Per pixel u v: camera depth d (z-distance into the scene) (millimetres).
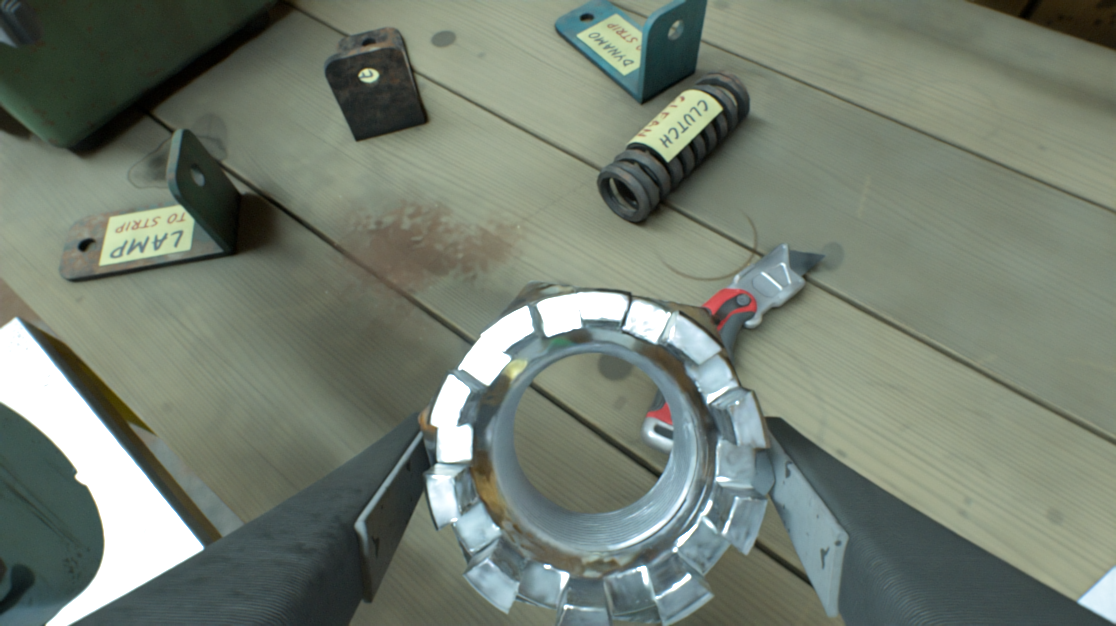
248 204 440
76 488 226
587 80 480
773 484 88
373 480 78
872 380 348
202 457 350
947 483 319
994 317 362
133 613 53
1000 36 475
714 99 409
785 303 375
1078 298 365
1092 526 305
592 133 452
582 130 454
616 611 85
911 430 333
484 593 76
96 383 461
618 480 330
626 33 493
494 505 87
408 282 399
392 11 536
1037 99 442
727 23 502
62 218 444
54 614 193
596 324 87
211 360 380
